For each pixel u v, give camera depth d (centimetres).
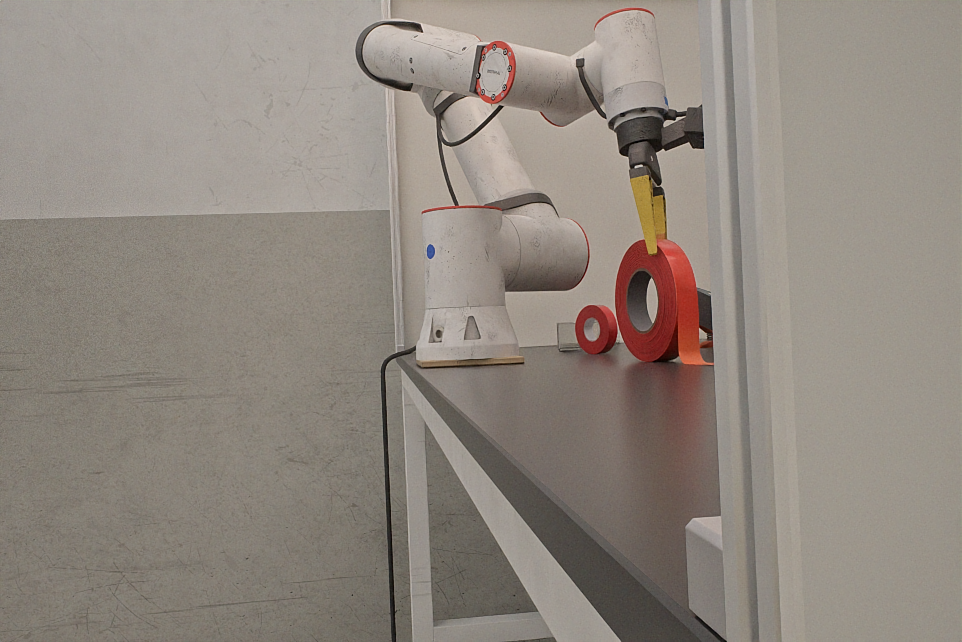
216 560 225.0
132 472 222.6
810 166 11.8
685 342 101.9
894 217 12.0
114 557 221.8
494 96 112.2
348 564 229.3
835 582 11.8
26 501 219.3
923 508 11.9
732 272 13.6
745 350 13.6
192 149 225.8
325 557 228.5
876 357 11.9
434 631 191.0
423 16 198.4
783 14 11.8
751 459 12.9
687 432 41.5
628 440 39.6
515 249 124.4
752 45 12.4
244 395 226.5
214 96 226.7
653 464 32.9
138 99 224.3
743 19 12.6
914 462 11.9
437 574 232.2
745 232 12.8
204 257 225.8
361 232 231.1
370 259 231.3
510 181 135.4
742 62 12.7
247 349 226.8
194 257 225.5
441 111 144.2
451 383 84.2
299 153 229.3
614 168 203.7
